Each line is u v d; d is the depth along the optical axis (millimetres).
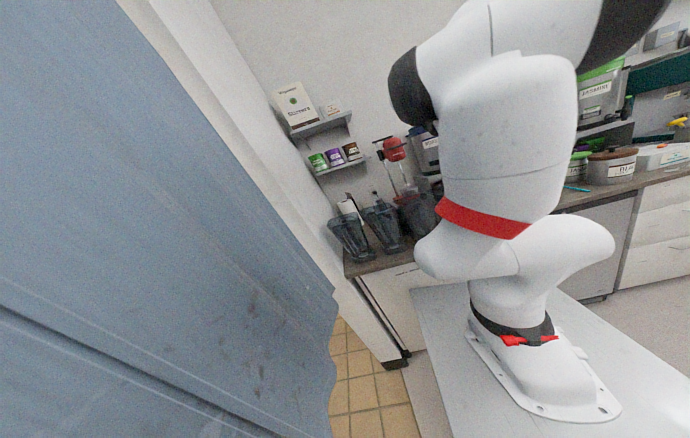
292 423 246
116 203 186
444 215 242
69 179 165
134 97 261
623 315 909
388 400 874
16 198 136
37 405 107
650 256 852
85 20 256
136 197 202
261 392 231
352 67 983
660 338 792
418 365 974
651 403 273
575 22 140
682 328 801
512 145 151
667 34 936
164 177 269
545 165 158
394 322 851
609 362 326
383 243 828
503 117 143
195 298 218
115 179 192
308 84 1009
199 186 305
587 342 360
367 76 1003
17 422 100
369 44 943
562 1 137
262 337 276
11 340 111
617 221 743
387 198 1330
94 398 127
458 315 494
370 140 1150
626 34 140
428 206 1038
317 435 273
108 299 152
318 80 1003
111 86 243
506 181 172
